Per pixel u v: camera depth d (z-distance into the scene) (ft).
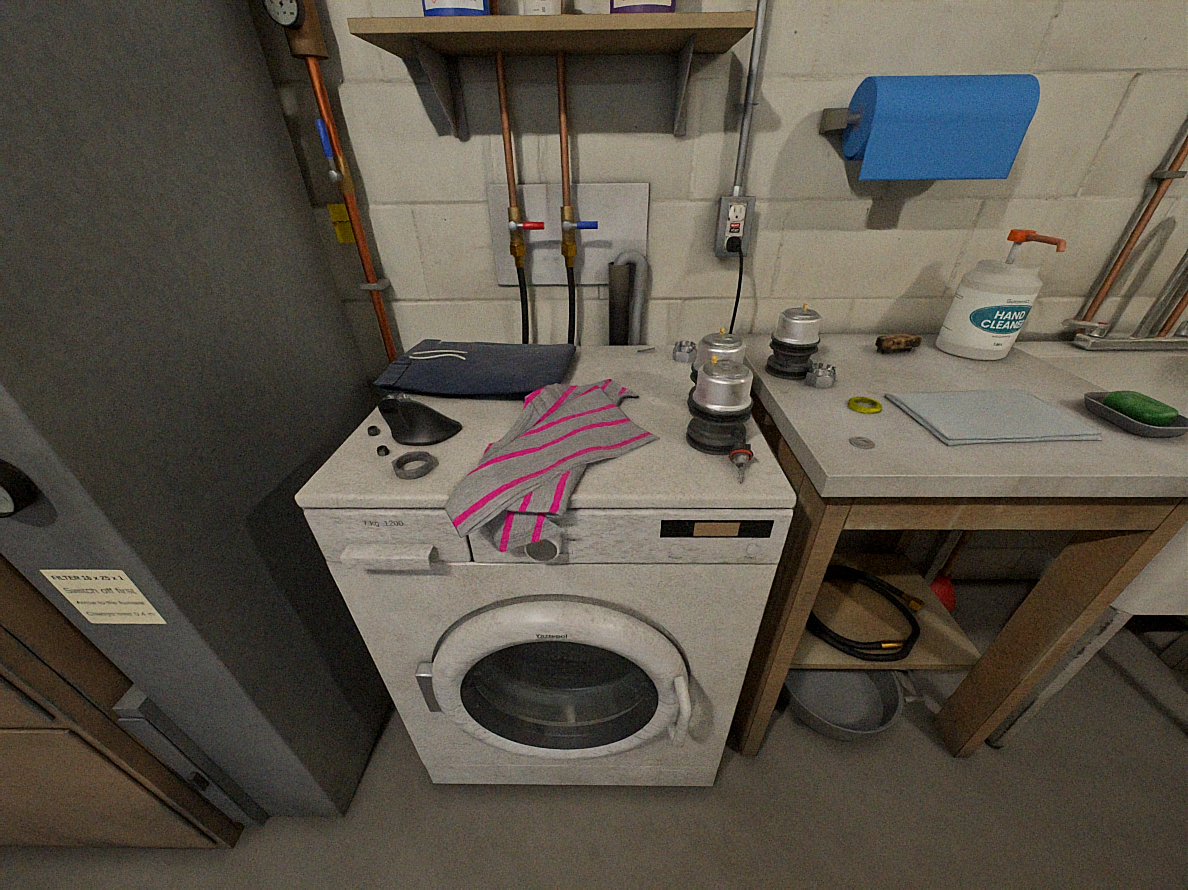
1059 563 2.825
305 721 2.962
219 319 2.307
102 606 2.078
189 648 2.251
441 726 3.032
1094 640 2.960
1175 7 2.624
